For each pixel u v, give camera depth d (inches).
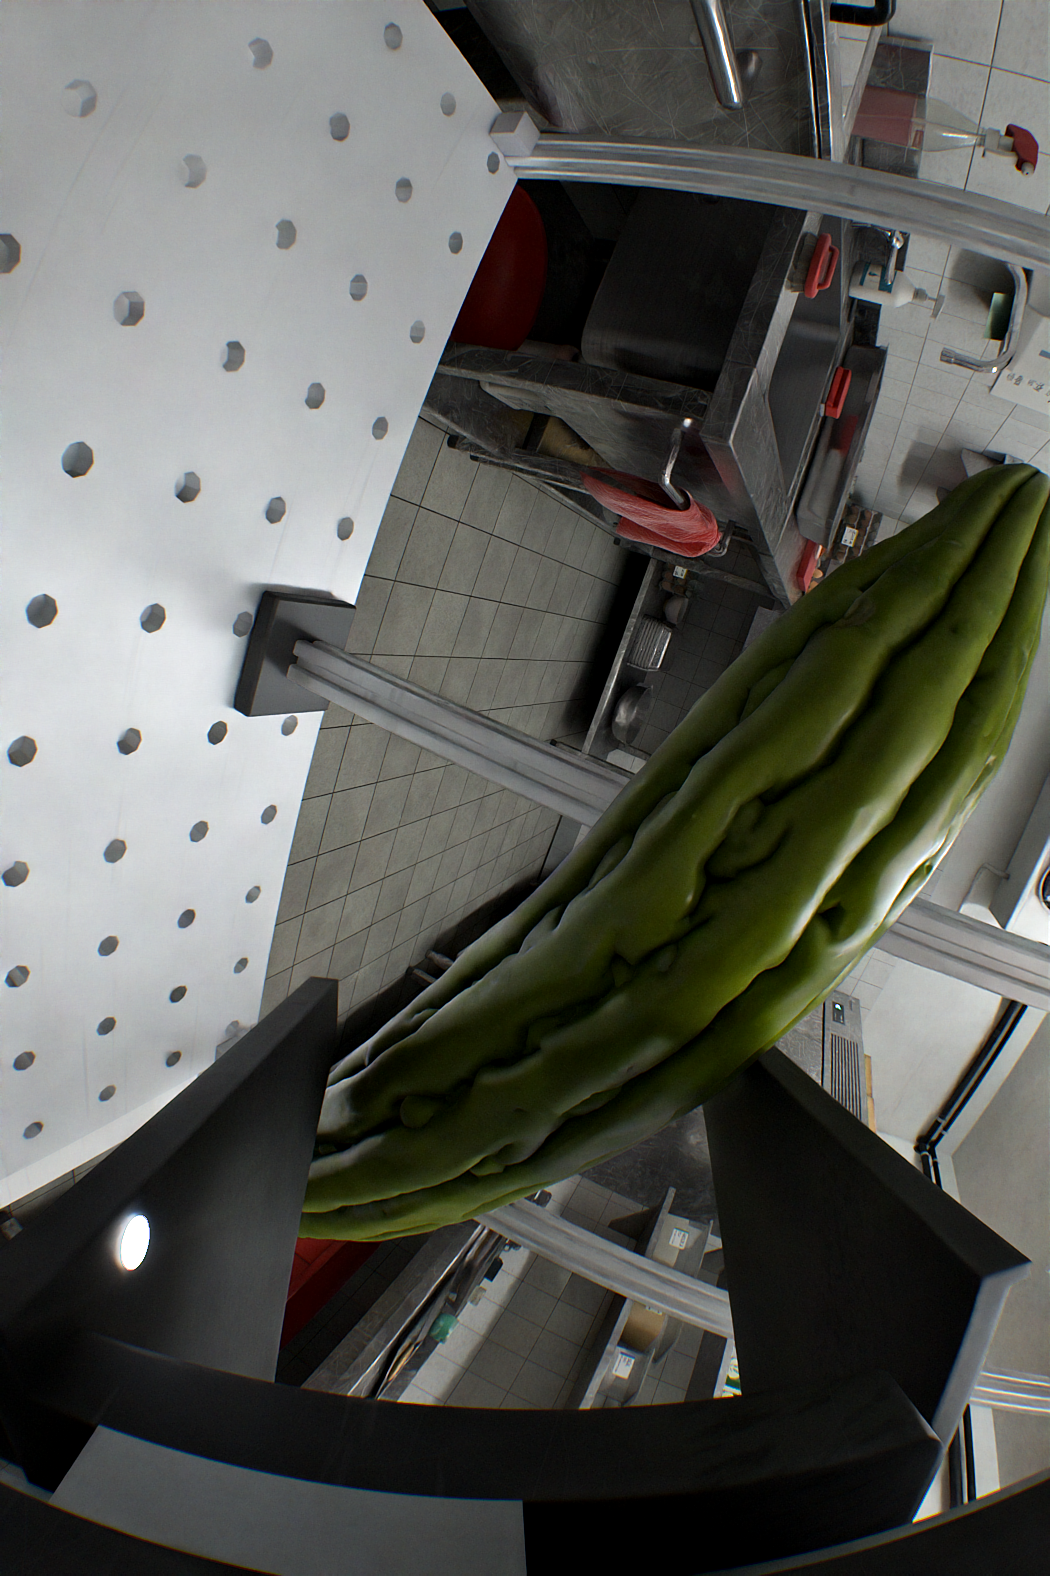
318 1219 3.48
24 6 3.49
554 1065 2.48
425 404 48.29
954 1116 120.86
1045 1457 38.40
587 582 115.93
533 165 11.94
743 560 140.87
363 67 7.94
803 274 28.25
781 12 11.94
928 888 127.68
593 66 16.31
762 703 2.48
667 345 32.94
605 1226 87.95
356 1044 95.22
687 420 30.30
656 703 147.23
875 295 46.25
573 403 34.80
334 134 8.59
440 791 93.12
